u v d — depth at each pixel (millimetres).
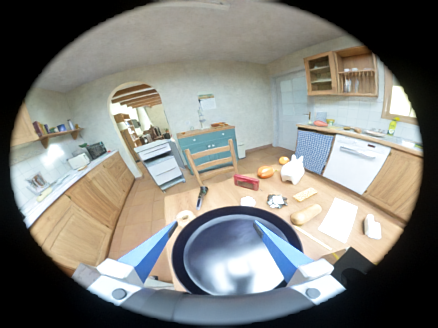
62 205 478
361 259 69
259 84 2010
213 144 1843
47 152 690
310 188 429
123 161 1849
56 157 824
